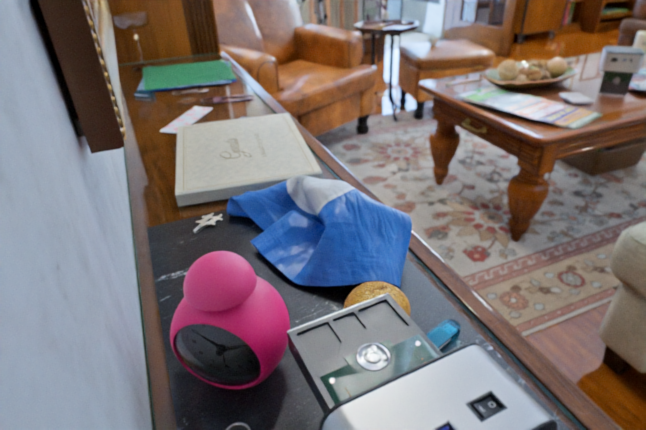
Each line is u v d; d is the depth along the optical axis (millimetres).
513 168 2431
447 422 279
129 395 346
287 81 2424
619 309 1214
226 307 369
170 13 1536
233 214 686
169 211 729
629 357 1220
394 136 2849
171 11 1534
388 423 279
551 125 1615
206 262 377
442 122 2097
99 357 283
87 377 245
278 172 775
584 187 2236
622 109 1728
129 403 339
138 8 1492
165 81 1333
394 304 404
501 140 1741
